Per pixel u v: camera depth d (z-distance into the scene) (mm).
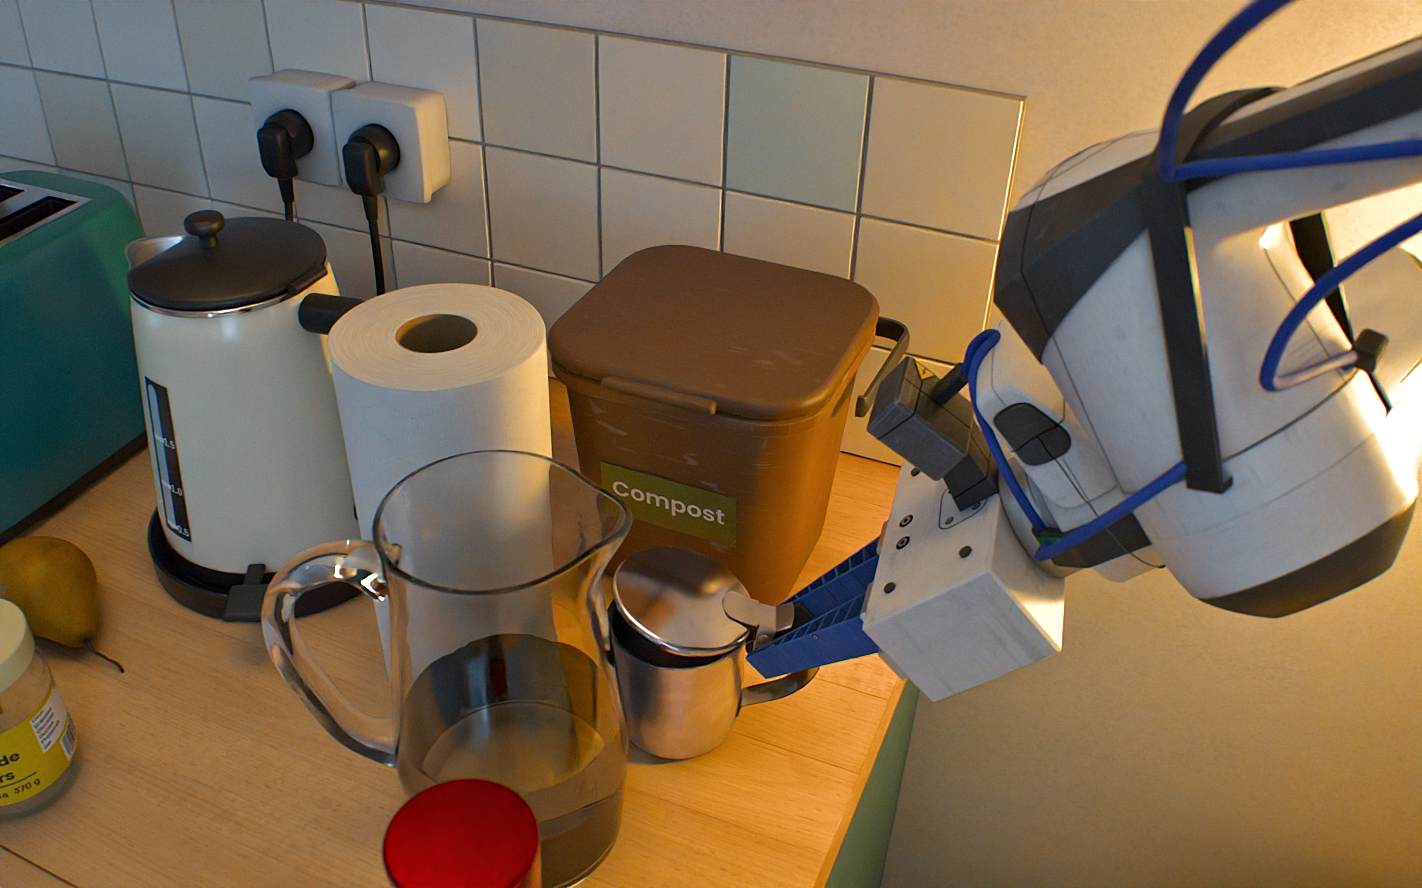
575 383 696
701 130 830
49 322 788
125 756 658
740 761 675
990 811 1088
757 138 817
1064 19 706
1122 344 390
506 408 590
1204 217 359
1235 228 358
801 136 804
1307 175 326
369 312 625
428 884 345
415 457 586
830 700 715
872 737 692
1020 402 496
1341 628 846
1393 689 855
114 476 874
